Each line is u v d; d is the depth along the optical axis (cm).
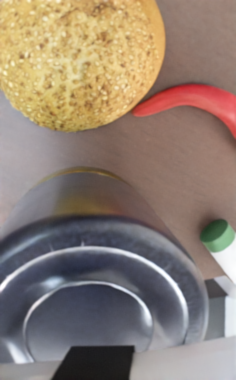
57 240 7.0
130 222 7.3
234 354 5.2
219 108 13.7
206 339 9.4
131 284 7.6
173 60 14.1
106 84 10.9
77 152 14.6
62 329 7.7
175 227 16.1
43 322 7.6
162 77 14.3
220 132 15.3
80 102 11.1
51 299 7.5
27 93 11.0
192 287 7.8
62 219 7.1
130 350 5.7
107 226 7.1
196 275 7.8
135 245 7.3
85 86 10.7
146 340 8.1
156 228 7.6
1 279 7.0
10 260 6.9
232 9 13.9
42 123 12.2
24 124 13.9
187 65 14.3
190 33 13.9
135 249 7.3
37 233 6.9
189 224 16.2
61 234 7.0
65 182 10.8
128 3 10.3
